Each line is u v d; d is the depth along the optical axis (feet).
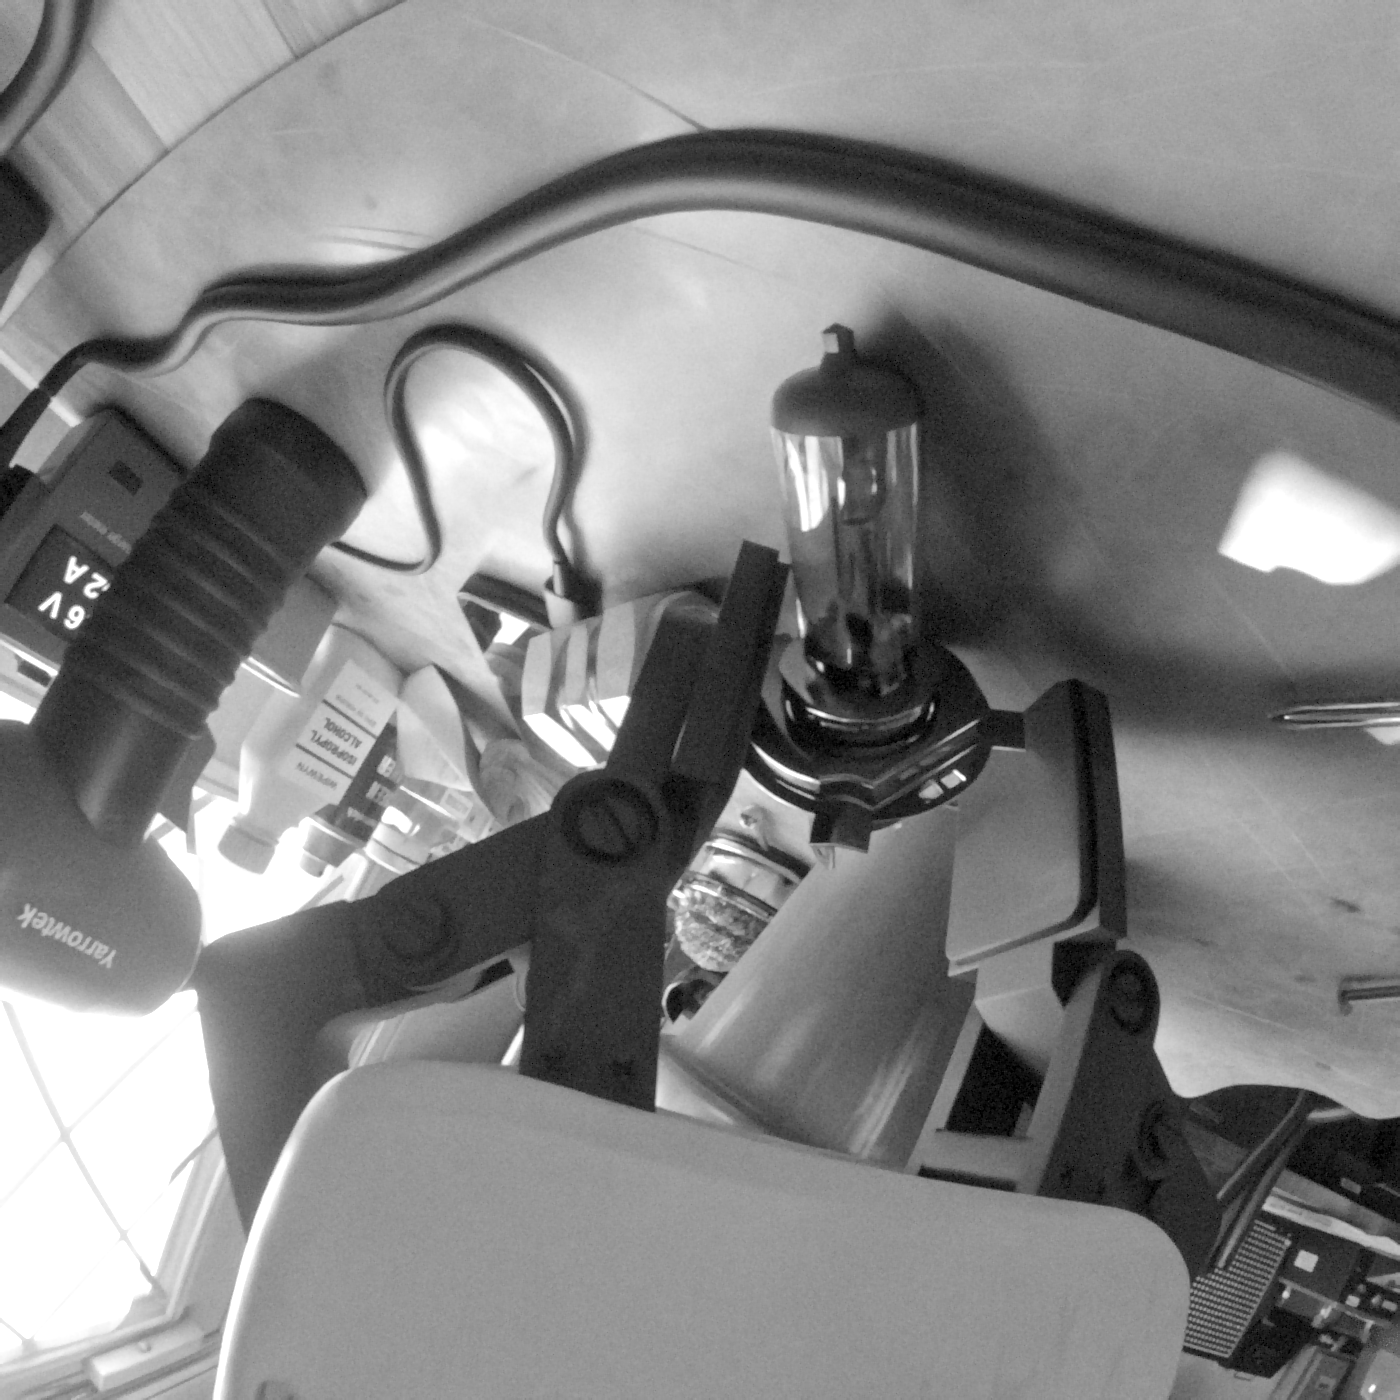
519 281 0.198
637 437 0.272
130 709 0.353
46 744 0.321
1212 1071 0.664
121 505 0.493
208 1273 2.539
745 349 0.194
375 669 0.975
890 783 0.255
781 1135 0.361
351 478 0.417
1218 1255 1.678
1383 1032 0.277
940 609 0.279
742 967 0.532
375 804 1.188
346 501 0.427
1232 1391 2.528
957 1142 0.215
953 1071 0.250
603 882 0.182
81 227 0.181
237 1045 0.174
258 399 0.360
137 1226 1.977
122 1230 1.893
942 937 0.403
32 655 0.479
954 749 0.260
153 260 0.212
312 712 0.912
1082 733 0.222
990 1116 0.234
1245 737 0.208
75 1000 0.365
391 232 0.183
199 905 0.512
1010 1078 0.241
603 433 0.279
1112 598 0.204
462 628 0.679
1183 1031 0.613
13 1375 1.236
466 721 1.189
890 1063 0.371
